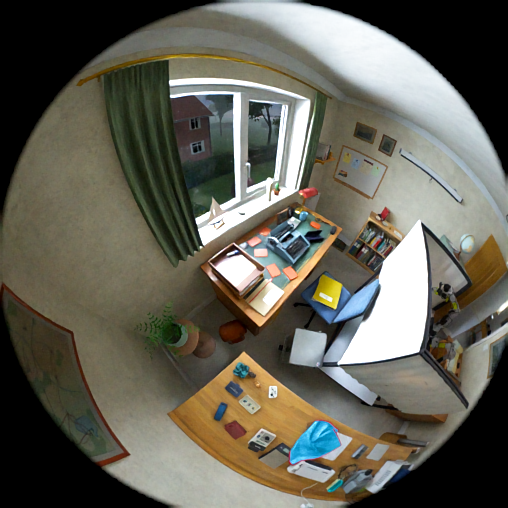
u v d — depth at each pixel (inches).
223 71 14.24
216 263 45.38
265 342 61.87
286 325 66.92
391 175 52.60
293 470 11.08
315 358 42.22
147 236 29.25
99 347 17.84
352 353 30.50
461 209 25.91
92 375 10.54
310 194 59.48
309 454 15.33
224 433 20.17
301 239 56.60
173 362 49.06
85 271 18.69
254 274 43.77
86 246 17.27
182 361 53.26
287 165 61.93
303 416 23.60
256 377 30.35
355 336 36.61
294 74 22.05
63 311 11.93
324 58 11.50
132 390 17.62
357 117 44.82
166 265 38.79
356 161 62.47
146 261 32.47
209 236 46.95
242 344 60.84
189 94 18.58
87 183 12.33
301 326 66.68
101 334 21.46
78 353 10.59
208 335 61.23
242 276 43.13
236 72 15.72
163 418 17.48
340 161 69.30
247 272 44.01
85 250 17.33
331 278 62.30
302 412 24.35
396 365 15.37
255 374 30.38
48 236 8.51
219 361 55.44
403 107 17.56
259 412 24.63
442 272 32.16
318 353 43.23
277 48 10.88
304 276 49.25
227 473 9.58
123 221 22.50
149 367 31.74
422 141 27.59
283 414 24.26
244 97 26.80
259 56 13.40
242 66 14.83
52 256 10.29
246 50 10.78
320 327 66.29
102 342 19.99
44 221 6.84
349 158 64.25
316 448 16.34
